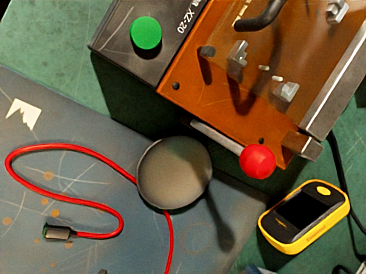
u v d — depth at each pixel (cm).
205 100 25.0
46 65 25.5
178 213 33.8
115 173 30.0
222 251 37.5
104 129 28.5
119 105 28.5
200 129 25.4
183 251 35.5
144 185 30.5
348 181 42.1
